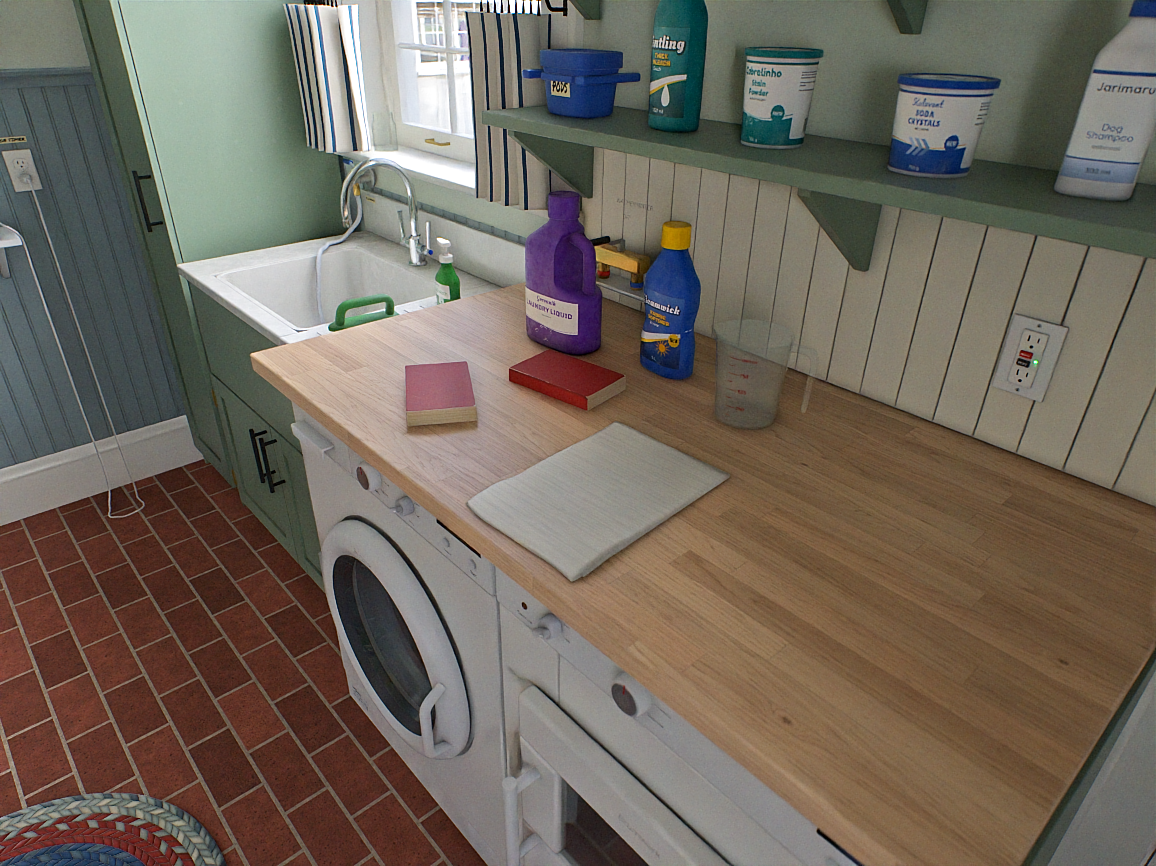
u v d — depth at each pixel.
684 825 0.928
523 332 1.556
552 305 1.432
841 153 1.094
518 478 1.074
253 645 2.116
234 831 1.647
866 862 0.636
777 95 1.078
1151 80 0.789
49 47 2.191
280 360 1.419
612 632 0.824
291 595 2.295
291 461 1.990
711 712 0.734
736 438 1.193
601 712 1.005
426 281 2.057
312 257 2.236
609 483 1.067
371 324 1.581
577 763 1.026
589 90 1.339
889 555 0.947
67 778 1.751
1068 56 0.962
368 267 2.282
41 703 1.933
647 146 1.165
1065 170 0.866
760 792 0.800
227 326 2.032
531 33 1.517
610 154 1.581
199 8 2.036
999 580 0.909
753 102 1.101
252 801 1.709
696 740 0.856
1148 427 1.019
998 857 0.613
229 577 2.361
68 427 2.602
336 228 2.526
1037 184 0.926
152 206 2.259
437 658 1.293
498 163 1.698
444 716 1.332
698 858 0.891
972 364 1.166
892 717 0.732
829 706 0.742
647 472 1.093
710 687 0.760
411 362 1.421
